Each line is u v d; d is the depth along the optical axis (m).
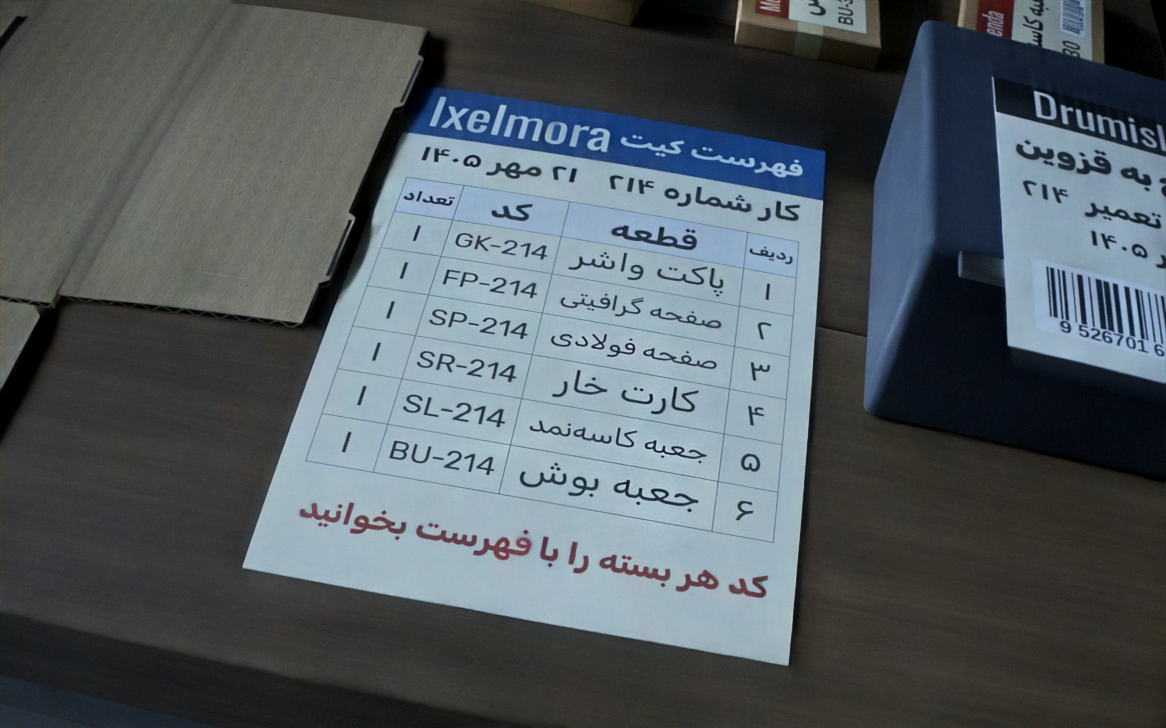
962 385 0.386
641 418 0.401
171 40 0.483
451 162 0.455
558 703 0.350
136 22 0.489
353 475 0.383
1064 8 0.524
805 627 0.367
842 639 0.366
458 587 0.366
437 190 0.447
